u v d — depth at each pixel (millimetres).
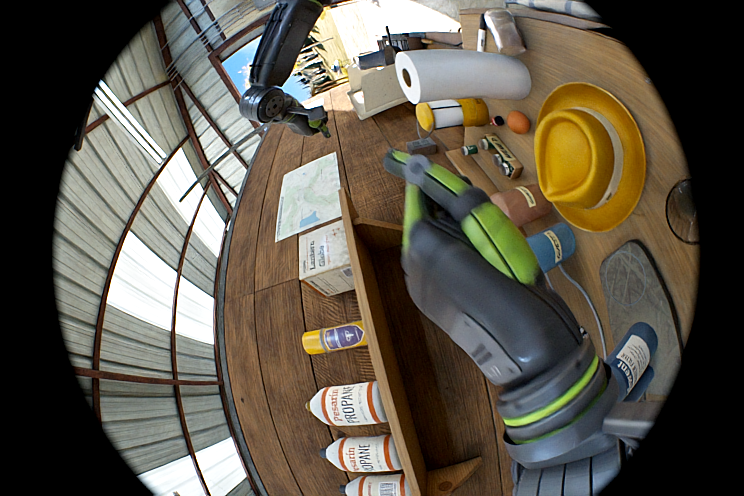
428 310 105
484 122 433
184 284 1950
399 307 505
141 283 987
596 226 183
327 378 458
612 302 142
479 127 492
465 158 642
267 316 580
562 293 335
